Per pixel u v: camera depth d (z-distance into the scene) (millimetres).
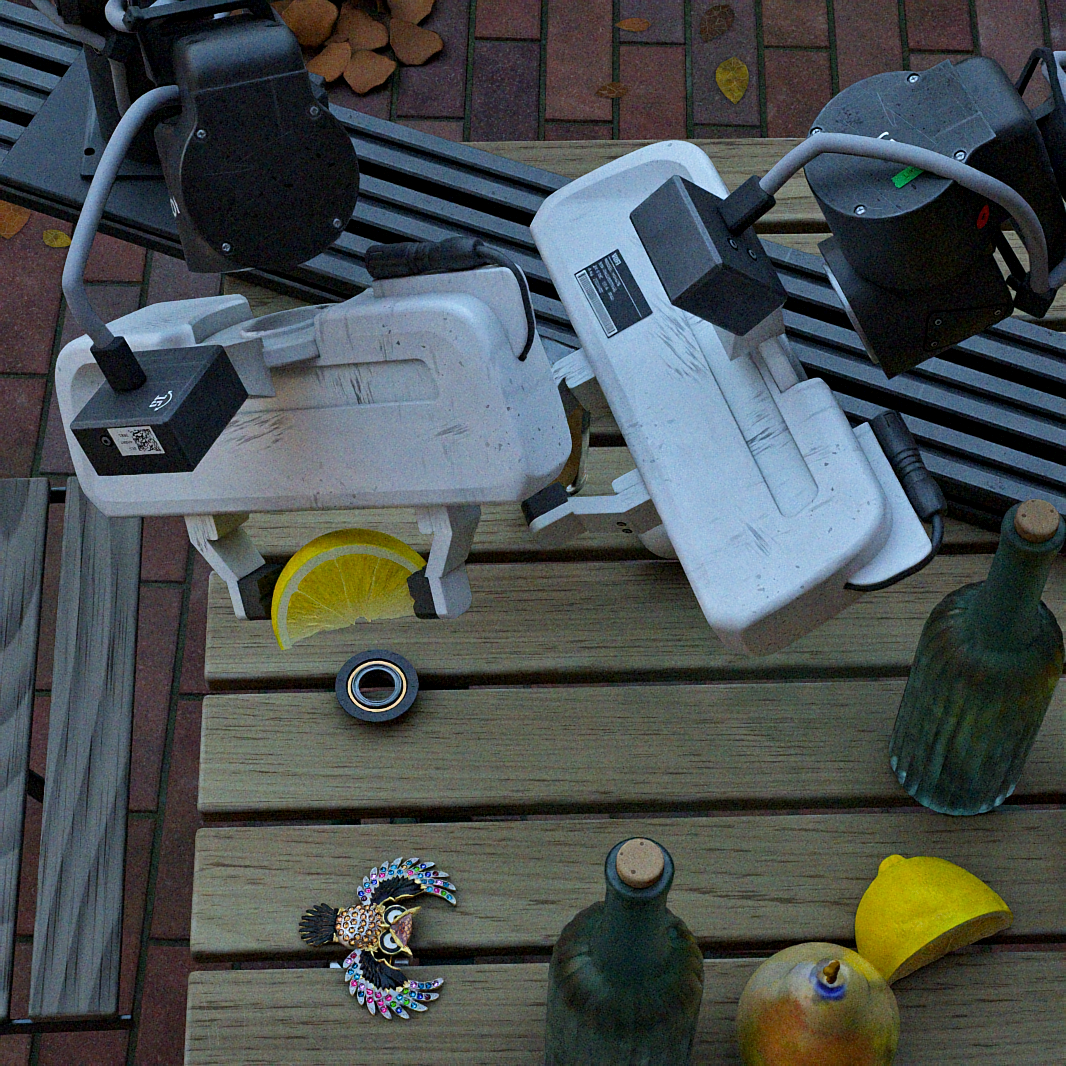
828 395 833
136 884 1792
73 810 1284
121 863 1267
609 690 1086
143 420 769
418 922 1021
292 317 854
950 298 832
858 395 1165
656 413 853
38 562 1371
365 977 1001
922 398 1143
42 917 1249
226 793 1054
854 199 783
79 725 1312
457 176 1217
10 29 1269
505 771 1062
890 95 795
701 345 861
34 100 1241
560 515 862
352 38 2269
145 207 1194
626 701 1083
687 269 779
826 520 813
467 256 799
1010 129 776
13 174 1205
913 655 1099
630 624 1106
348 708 1070
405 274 816
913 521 817
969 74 788
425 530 843
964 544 1137
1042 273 826
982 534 1137
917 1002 1005
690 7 2322
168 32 818
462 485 818
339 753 1066
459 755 1066
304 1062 986
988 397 1148
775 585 811
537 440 810
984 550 1142
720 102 2248
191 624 1919
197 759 1852
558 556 1134
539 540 869
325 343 824
